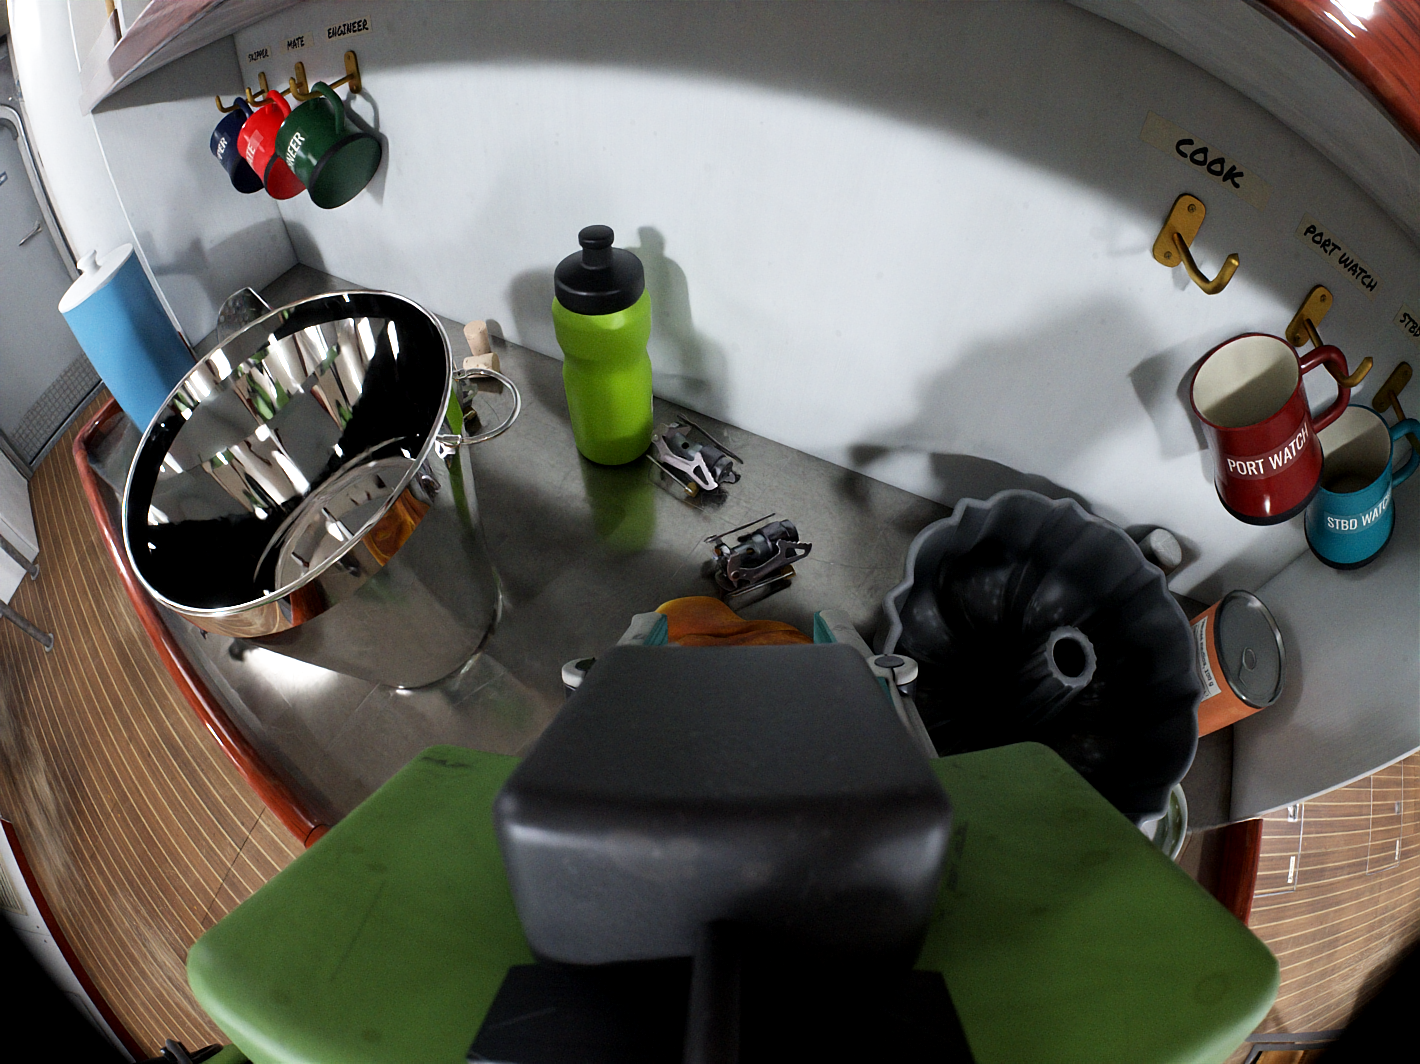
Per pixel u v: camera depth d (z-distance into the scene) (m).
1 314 0.780
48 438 1.210
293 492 0.303
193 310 0.503
